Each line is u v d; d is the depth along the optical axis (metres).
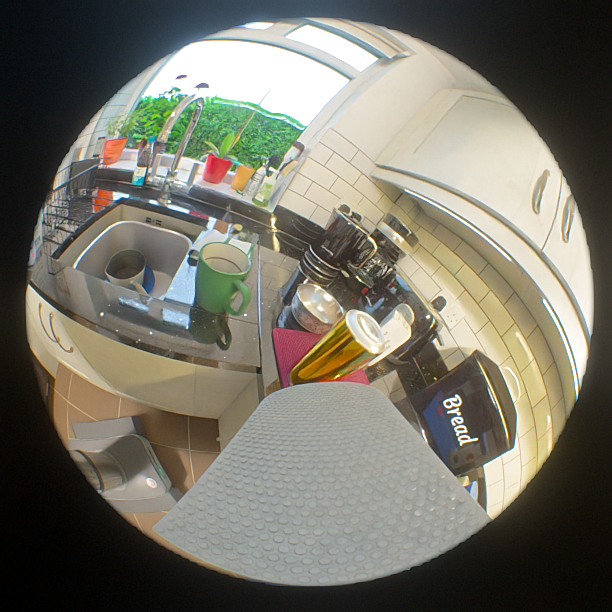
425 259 0.669
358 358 0.185
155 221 0.406
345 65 0.261
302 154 0.612
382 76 0.231
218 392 0.396
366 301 0.585
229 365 0.245
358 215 0.709
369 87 0.295
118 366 0.251
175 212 0.415
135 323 0.174
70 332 0.124
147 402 0.467
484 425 0.198
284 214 0.673
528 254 0.135
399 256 0.603
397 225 0.545
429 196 0.362
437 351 0.534
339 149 0.514
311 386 0.152
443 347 0.525
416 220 0.734
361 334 0.182
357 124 0.439
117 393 0.382
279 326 0.351
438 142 0.303
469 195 0.241
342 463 0.051
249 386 0.370
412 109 0.351
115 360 0.232
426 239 0.675
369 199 0.694
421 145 0.365
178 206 0.430
